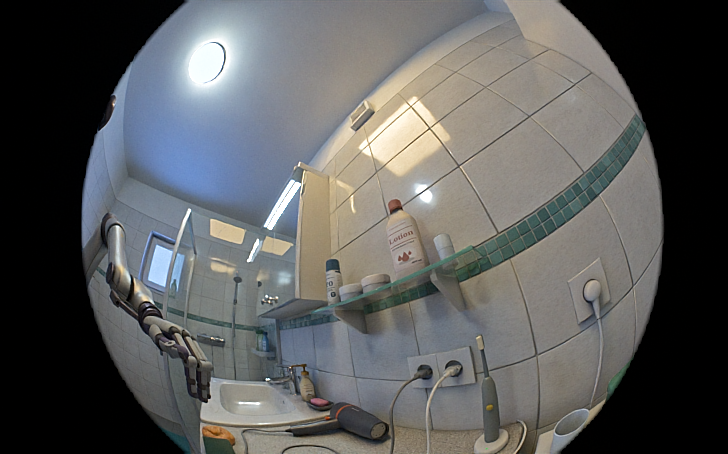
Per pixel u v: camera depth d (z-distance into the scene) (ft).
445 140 1.536
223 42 1.316
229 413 0.679
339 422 0.914
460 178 1.334
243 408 1.311
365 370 1.414
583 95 0.425
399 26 2.018
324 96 3.229
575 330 0.427
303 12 1.468
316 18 1.665
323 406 1.337
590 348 0.273
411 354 1.180
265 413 1.400
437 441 0.556
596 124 0.397
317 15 1.608
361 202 2.219
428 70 2.043
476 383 0.754
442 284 0.924
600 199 0.455
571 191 0.649
